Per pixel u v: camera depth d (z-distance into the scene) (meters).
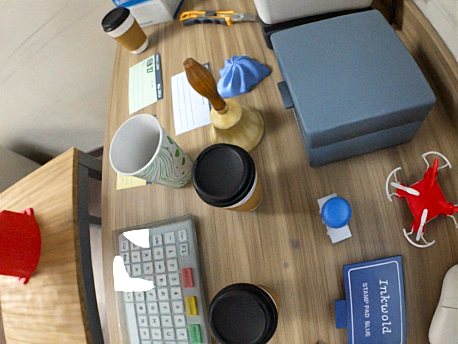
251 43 0.427
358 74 0.240
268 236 0.333
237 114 0.332
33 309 0.471
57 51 0.751
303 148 0.347
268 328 0.204
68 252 0.466
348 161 0.321
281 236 0.327
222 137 0.361
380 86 0.228
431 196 0.247
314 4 0.308
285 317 0.297
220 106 0.314
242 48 0.430
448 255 0.243
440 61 0.259
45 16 0.603
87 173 0.567
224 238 0.352
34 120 1.080
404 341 0.223
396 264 0.253
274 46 0.285
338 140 0.265
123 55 0.548
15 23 0.580
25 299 0.489
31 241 0.486
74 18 0.648
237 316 0.218
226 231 0.354
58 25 0.652
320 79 0.253
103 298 1.281
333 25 0.265
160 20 0.526
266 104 0.384
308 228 0.318
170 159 0.324
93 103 1.072
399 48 0.229
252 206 0.314
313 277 0.300
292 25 0.353
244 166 0.253
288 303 0.301
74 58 0.805
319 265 0.301
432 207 0.244
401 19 0.318
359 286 0.262
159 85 0.470
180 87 0.450
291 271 0.311
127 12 0.433
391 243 0.276
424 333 0.228
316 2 0.304
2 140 1.158
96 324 0.444
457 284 0.208
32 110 1.009
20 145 1.250
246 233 0.344
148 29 0.545
